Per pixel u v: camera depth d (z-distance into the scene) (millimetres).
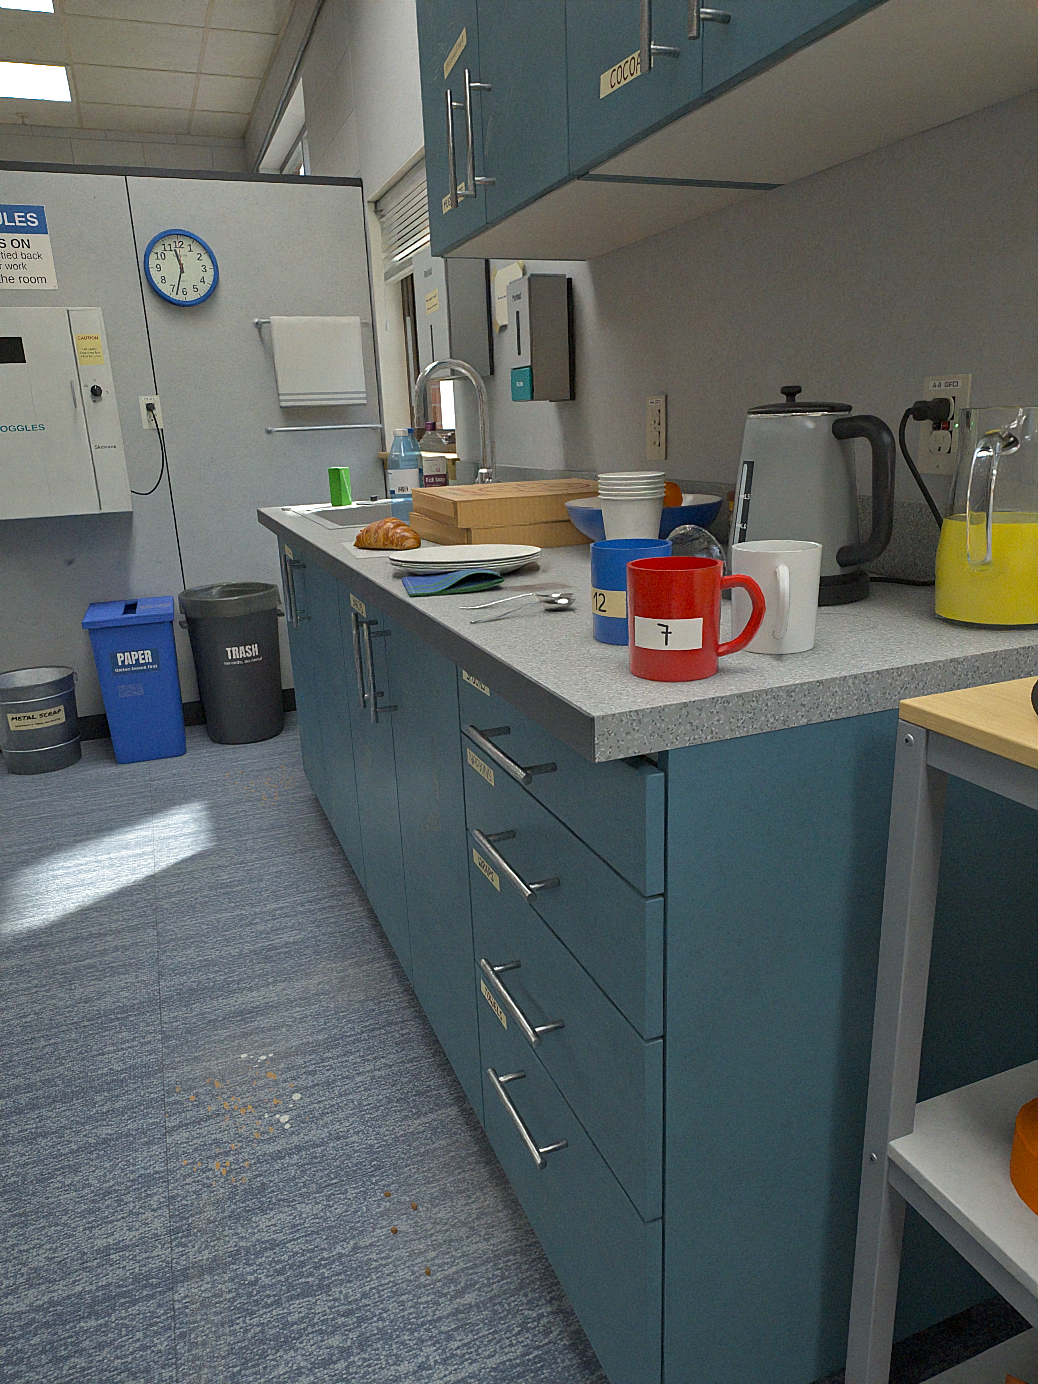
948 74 913
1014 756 659
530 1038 986
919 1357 1159
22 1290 1300
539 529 1623
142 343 3348
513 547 1492
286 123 4820
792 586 849
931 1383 1018
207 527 3586
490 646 945
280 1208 1419
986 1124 864
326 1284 1290
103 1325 1244
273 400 3556
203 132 5832
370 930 2186
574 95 1197
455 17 1531
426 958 1621
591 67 1147
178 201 3276
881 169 1174
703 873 793
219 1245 1359
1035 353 1012
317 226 3459
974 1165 818
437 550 1505
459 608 1142
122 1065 1755
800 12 805
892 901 797
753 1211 926
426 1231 1368
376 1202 1422
